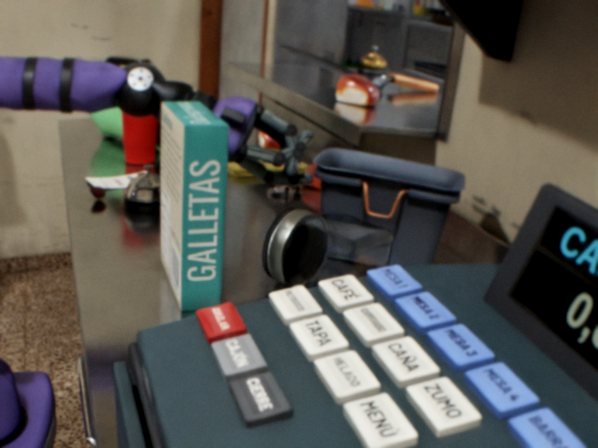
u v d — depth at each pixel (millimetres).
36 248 2944
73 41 2408
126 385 475
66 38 2392
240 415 386
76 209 1062
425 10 3795
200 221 707
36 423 1125
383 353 404
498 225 910
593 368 360
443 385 372
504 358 394
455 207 1011
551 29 708
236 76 1584
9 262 2944
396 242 882
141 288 821
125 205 1061
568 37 684
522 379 376
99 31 2407
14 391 1081
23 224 2855
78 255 901
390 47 4697
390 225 869
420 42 4277
